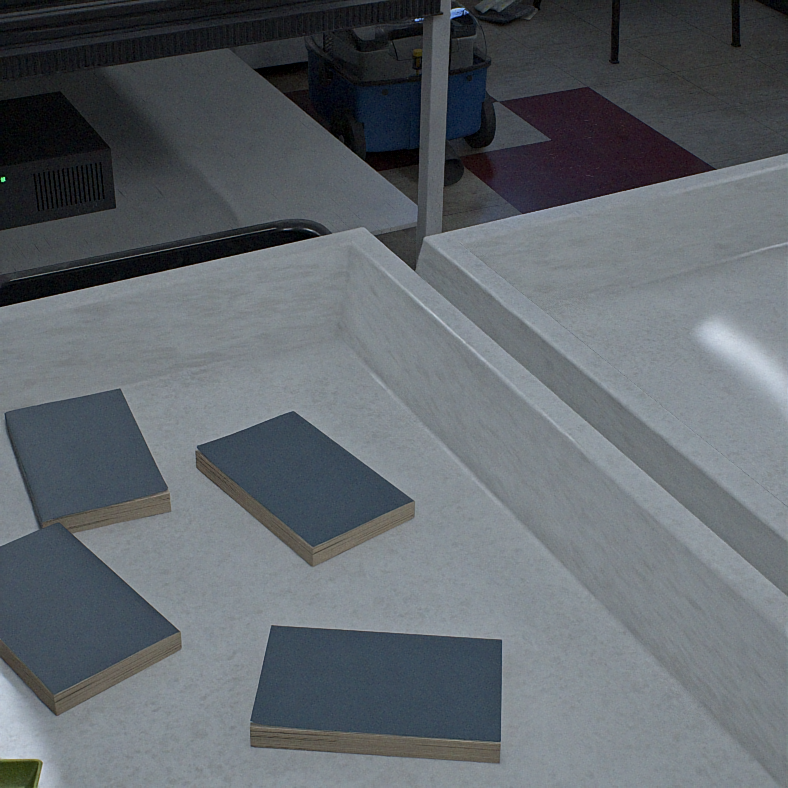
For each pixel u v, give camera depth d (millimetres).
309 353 1527
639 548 1183
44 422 1375
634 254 1663
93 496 1281
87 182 3120
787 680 1056
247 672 1133
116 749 1065
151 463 1322
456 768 1056
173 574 1228
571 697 1117
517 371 1353
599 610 1201
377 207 3212
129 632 1138
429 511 1306
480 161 3991
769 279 1680
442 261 1549
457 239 1573
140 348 1470
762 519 1177
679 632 1138
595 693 1121
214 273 1501
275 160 3408
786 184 1750
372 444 1391
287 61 4439
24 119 3221
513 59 4646
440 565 1244
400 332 1472
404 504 1281
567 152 4052
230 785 1039
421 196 3111
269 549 1258
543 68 4585
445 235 1580
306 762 1058
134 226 3113
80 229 3096
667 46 4769
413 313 1461
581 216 1631
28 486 1306
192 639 1163
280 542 1266
